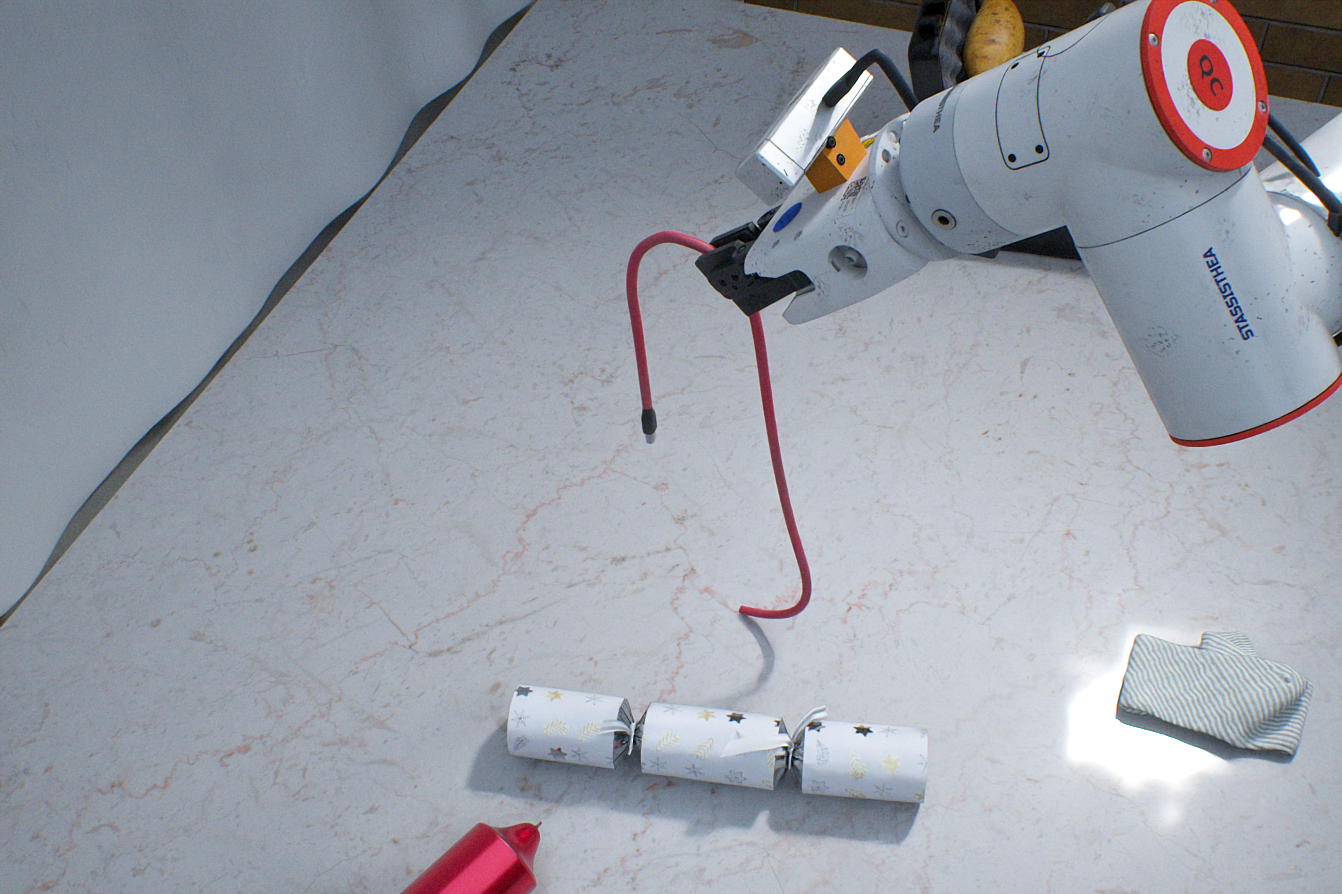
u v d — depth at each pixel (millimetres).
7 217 1066
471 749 1050
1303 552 1114
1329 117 1460
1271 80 2281
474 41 1610
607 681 1080
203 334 1306
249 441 1267
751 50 1607
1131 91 544
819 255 692
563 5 1694
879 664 1073
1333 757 999
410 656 1107
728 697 1064
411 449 1247
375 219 1457
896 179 670
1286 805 979
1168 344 593
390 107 1498
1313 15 2174
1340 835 962
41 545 1183
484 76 1609
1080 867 960
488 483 1216
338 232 1537
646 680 1078
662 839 993
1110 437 1203
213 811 1031
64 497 1206
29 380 1132
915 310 1318
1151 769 1003
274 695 1092
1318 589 1090
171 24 1163
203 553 1187
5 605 1158
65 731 1083
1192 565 1113
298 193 1396
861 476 1193
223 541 1194
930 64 1218
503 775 1034
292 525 1200
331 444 1258
